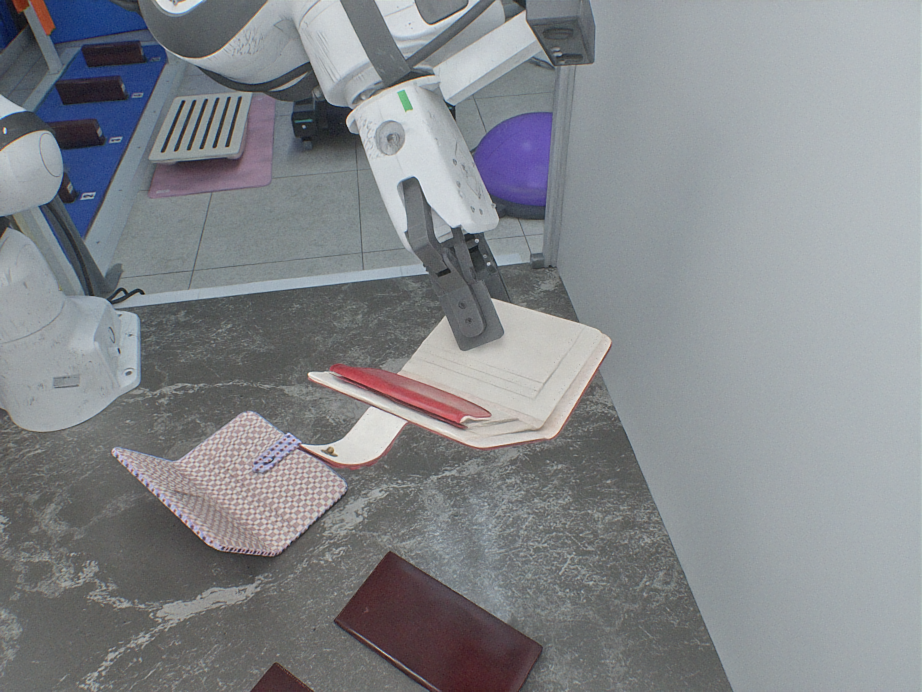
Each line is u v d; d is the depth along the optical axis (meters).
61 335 0.795
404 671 0.613
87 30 4.037
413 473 0.780
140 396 0.880
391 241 2.447
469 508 0.744
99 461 0.805
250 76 0.489
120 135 2.990
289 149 2.979
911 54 0.319
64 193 2.566
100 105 3.226
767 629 0.525
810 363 0.428
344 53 0.411
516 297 1.004
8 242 0.733
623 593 0.669
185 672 0.625
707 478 0.600
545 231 1.020
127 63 3.601
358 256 2.387
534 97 3.296
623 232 0.738
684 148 0.567
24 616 0.669
